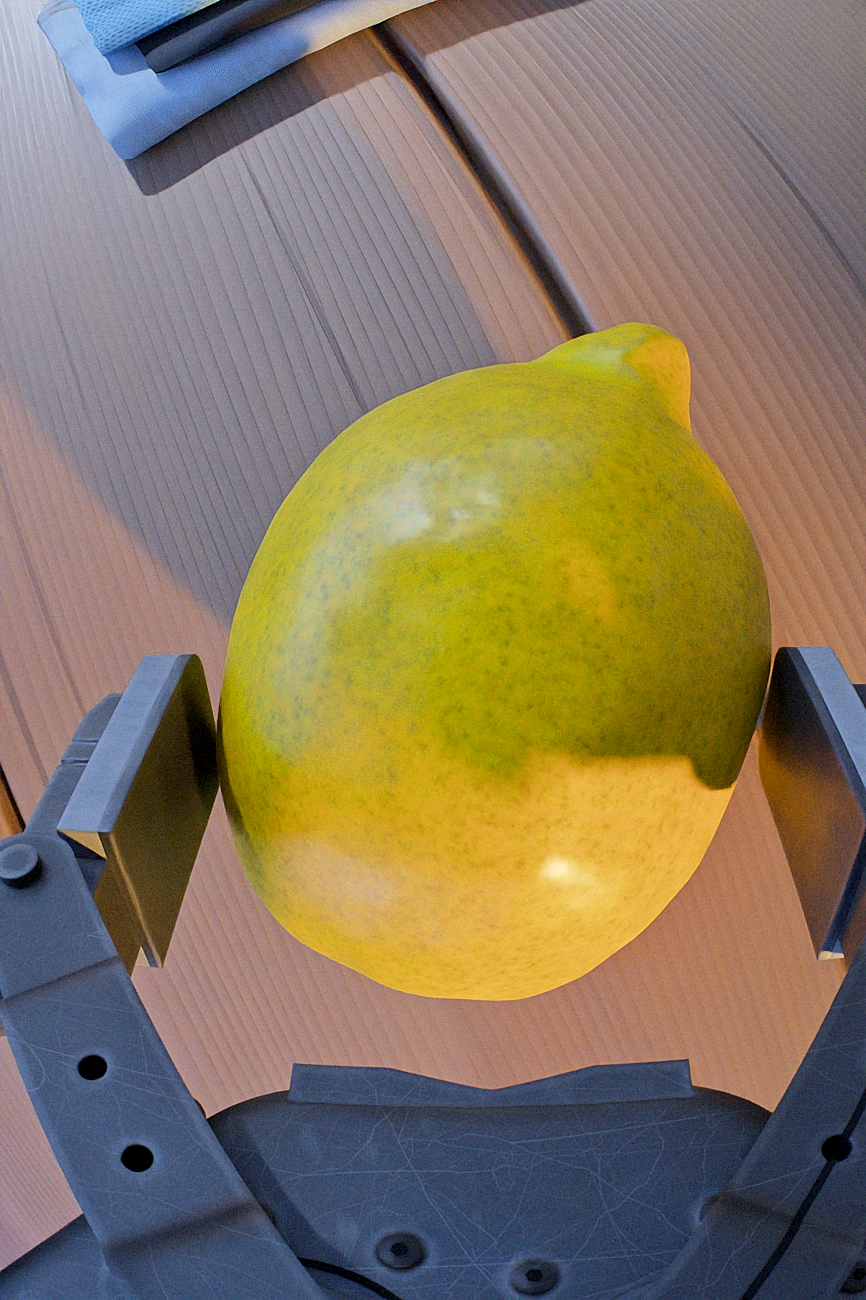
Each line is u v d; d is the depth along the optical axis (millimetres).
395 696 98
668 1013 166
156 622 176
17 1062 58
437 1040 171
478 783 97
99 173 177
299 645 102
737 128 159
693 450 113
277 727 104
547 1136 60
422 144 167
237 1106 64
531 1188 56
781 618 161
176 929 177
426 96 185
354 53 169
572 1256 51
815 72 155
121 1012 63
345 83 169
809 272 158
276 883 111
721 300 161
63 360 178
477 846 98
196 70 163
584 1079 65
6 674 181
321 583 103
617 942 114
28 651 180
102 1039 61
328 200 170
